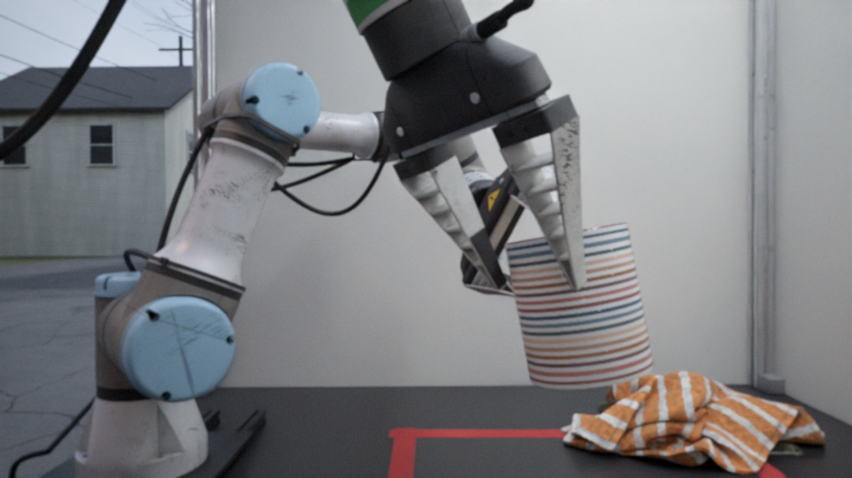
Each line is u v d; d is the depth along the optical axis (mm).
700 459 643
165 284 479
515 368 984
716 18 975
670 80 976
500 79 279
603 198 979
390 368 984
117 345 471
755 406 701
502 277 386
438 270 981
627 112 977
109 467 545
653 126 978
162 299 473
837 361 807
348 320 983
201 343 477
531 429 773
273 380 984
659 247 980
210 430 768
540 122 276
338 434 758
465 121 308
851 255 779
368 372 984
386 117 363
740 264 981
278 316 983
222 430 775
